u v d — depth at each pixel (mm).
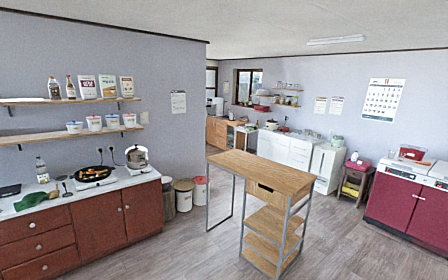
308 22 1708
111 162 2488
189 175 3263
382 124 3184
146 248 2382
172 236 2575
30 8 1636
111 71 2242
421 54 2734
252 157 2429
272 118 4384
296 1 1264
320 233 2729
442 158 2749
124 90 2224
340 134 3673
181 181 3140
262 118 4955
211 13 1573
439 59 2620
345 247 2515
